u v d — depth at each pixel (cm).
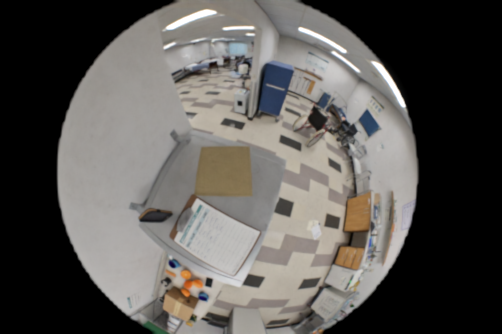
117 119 16.4
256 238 33.9
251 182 42.9
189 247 31.6
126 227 27.9
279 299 89.2
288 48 170.1
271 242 148.2
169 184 42.2
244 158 47.2
